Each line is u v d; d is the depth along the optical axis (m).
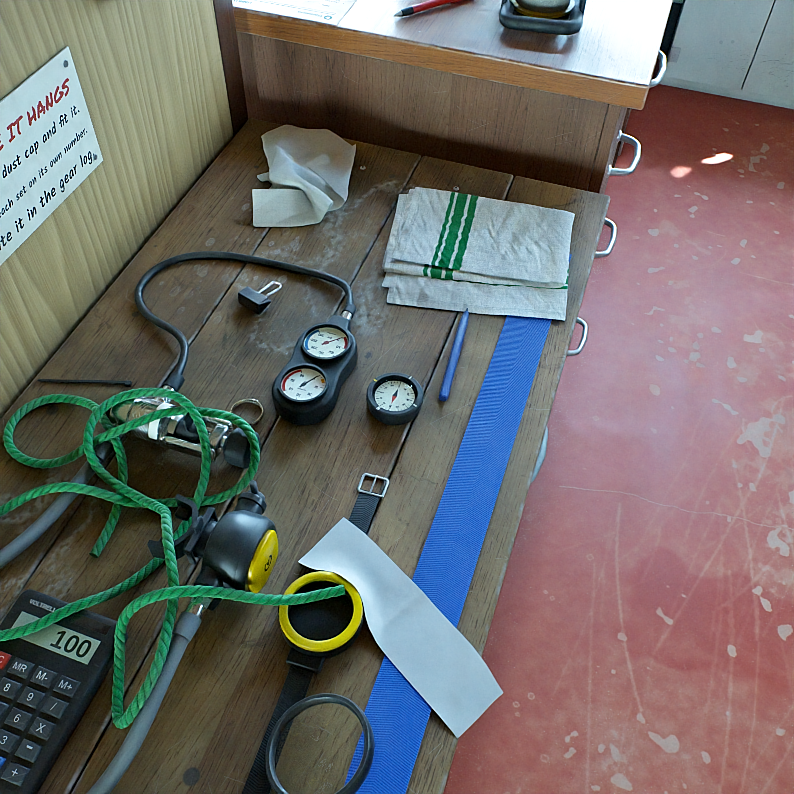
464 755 1.409
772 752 1.422
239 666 0.673
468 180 1.100
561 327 0.928
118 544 0.742
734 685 1.495
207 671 0.670
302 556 0.738
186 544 0.677
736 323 2.088
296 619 0.690
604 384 1.950
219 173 1.099
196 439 0.789
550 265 0.974
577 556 1.657
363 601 0.693
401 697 0.657
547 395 0.864
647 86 1.018
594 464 1.802
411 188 1.086
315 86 1.187
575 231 1.036
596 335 2.052
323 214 1.029
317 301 0.947
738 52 2.614
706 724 1.450
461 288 0.961
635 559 1.655
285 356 0.892
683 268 2.218
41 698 0.636
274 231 1.025
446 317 0.934
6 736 0.618
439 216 1.036
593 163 1.132
